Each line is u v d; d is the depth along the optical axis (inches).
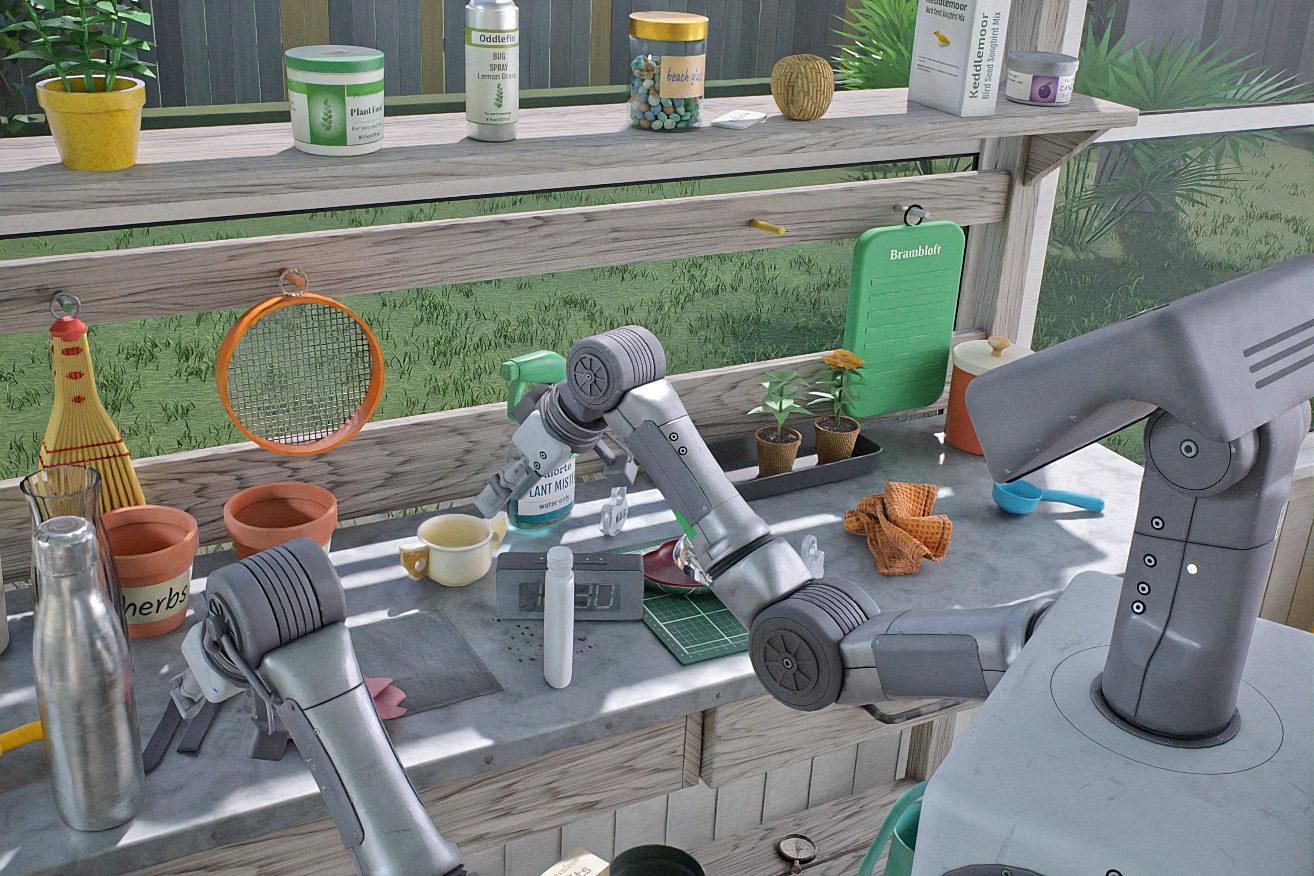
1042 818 27.81
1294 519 107.21
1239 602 28.95
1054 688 31.92
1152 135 85.93
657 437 50.16
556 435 52.81
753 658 49.10
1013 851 27.97
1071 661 32.98
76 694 42.67
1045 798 28.31
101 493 56.61
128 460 56.64
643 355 51.05
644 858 78.94
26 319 54.67
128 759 44.62
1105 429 30.69
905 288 72.93
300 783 47.60
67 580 41.78
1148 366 25.58
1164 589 29.91
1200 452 27.58
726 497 49.86
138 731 45.15
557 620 52.10
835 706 58.46
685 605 59.11
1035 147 74.96
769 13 393.29
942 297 74.40
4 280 53.74
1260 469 27.71
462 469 66.64
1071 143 72.67
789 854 85.27
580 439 53.02
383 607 58.06
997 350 74.23
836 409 70.45
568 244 64.77
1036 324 206.58
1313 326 28.24
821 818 88.77
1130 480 72.82
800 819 88.58
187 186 49.48
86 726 43.19
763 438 70.12
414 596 58.96
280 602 35.60
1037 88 69.05
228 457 60.80
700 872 77.40
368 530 64.00
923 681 45.21
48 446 54.97
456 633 56.46
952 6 65.30
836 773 92.93
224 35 326.98
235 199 60.93
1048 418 27.39
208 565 60.47
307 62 51.58
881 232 70.91
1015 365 27.98
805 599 48.19
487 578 60.60
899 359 74.56
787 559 49.23
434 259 61.88
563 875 73.53
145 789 46.93
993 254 78.26
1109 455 75.58
